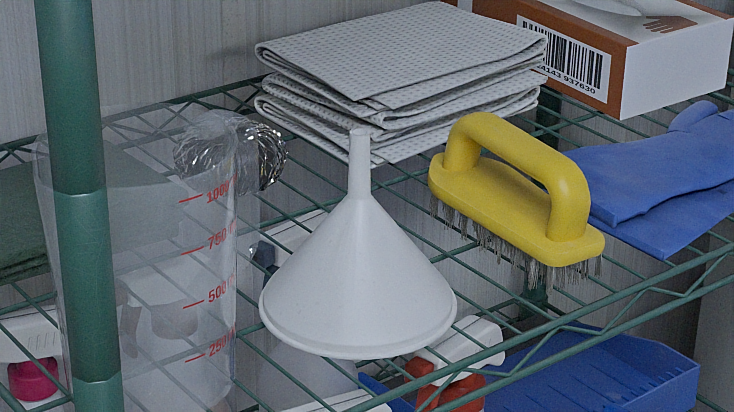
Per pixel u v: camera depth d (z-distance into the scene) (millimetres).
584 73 1175
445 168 990
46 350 1001
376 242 853
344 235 853
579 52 1174
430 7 1205
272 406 1171
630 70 1138
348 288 847
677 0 1224
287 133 1330
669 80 1172
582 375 1426
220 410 1123
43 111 1161
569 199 884
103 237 647
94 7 1154
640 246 963
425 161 1457
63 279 654
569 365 1442
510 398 1389
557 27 1188
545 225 919
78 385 680
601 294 1734
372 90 1045
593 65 1164
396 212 1460
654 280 932
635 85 1149
